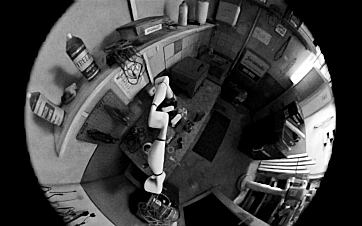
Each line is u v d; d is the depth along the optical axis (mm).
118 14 168
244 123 1822
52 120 86
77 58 108
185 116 934
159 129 873
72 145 275
